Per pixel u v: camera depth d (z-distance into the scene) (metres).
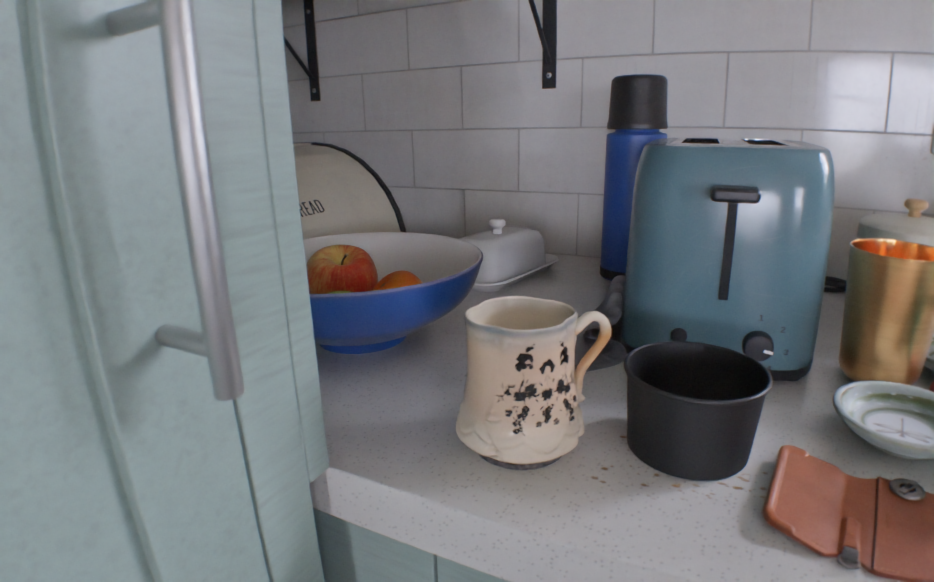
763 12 0.667
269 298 0.284
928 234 0.459
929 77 0.600
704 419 0.307
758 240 0.406
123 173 0.206
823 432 0.365
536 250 0.770
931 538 0.253
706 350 0.378
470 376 0.342
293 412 0.309
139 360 0.222
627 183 0.682
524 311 0.375
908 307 0.379
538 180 0.870
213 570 0.266
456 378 0.465
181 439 0.244
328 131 1.032
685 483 0.322
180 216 0.232
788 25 0.658
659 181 0.431
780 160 0.392
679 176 0.421
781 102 0.687
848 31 0.628
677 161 0.422
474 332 0.326
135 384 0.221
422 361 0.499
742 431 0.313
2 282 0.177
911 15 0.590
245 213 0.263
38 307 0.190
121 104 0.201
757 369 0.345
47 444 0.196
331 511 0.359
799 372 0.428
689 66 0.727
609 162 0.696
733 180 0.405
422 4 0.877
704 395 0.385
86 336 0.205
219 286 0.203
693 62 0.723
